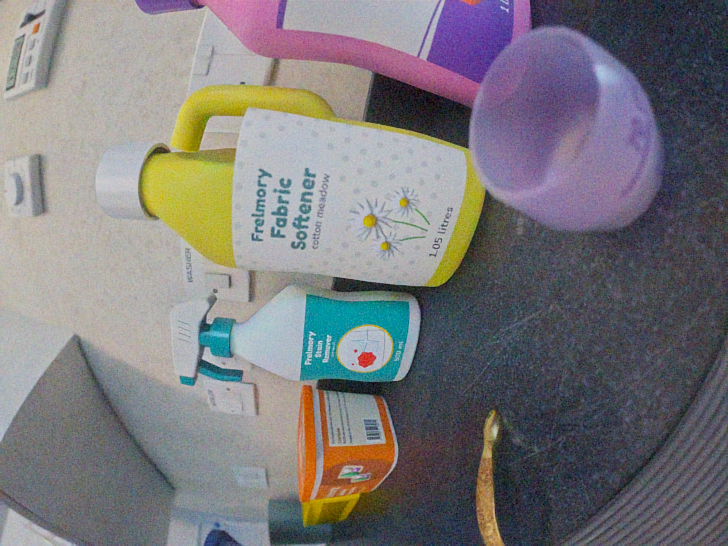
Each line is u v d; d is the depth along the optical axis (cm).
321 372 22.2
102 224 22.7
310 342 21.0
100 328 28.1
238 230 14.2
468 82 12.5
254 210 13.7
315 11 9.0
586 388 7.8
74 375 25.4
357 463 21.7
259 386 37.5
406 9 9.3
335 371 22.6
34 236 19.6
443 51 10.9
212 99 12.1
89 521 15.2
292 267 17.0
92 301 26.2
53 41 9.4
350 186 14.1
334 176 13.8
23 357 17.2
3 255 17.8
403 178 14.4
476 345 15.7
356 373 23.0
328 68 21.7
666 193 5.0
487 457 10.6
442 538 13.1
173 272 27.4
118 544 18.8
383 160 14.0
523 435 10.3
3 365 13.3
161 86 18.6
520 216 13.1
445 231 16.3
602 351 7.4
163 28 15.5
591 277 8.5
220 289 28.7
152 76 17.7
